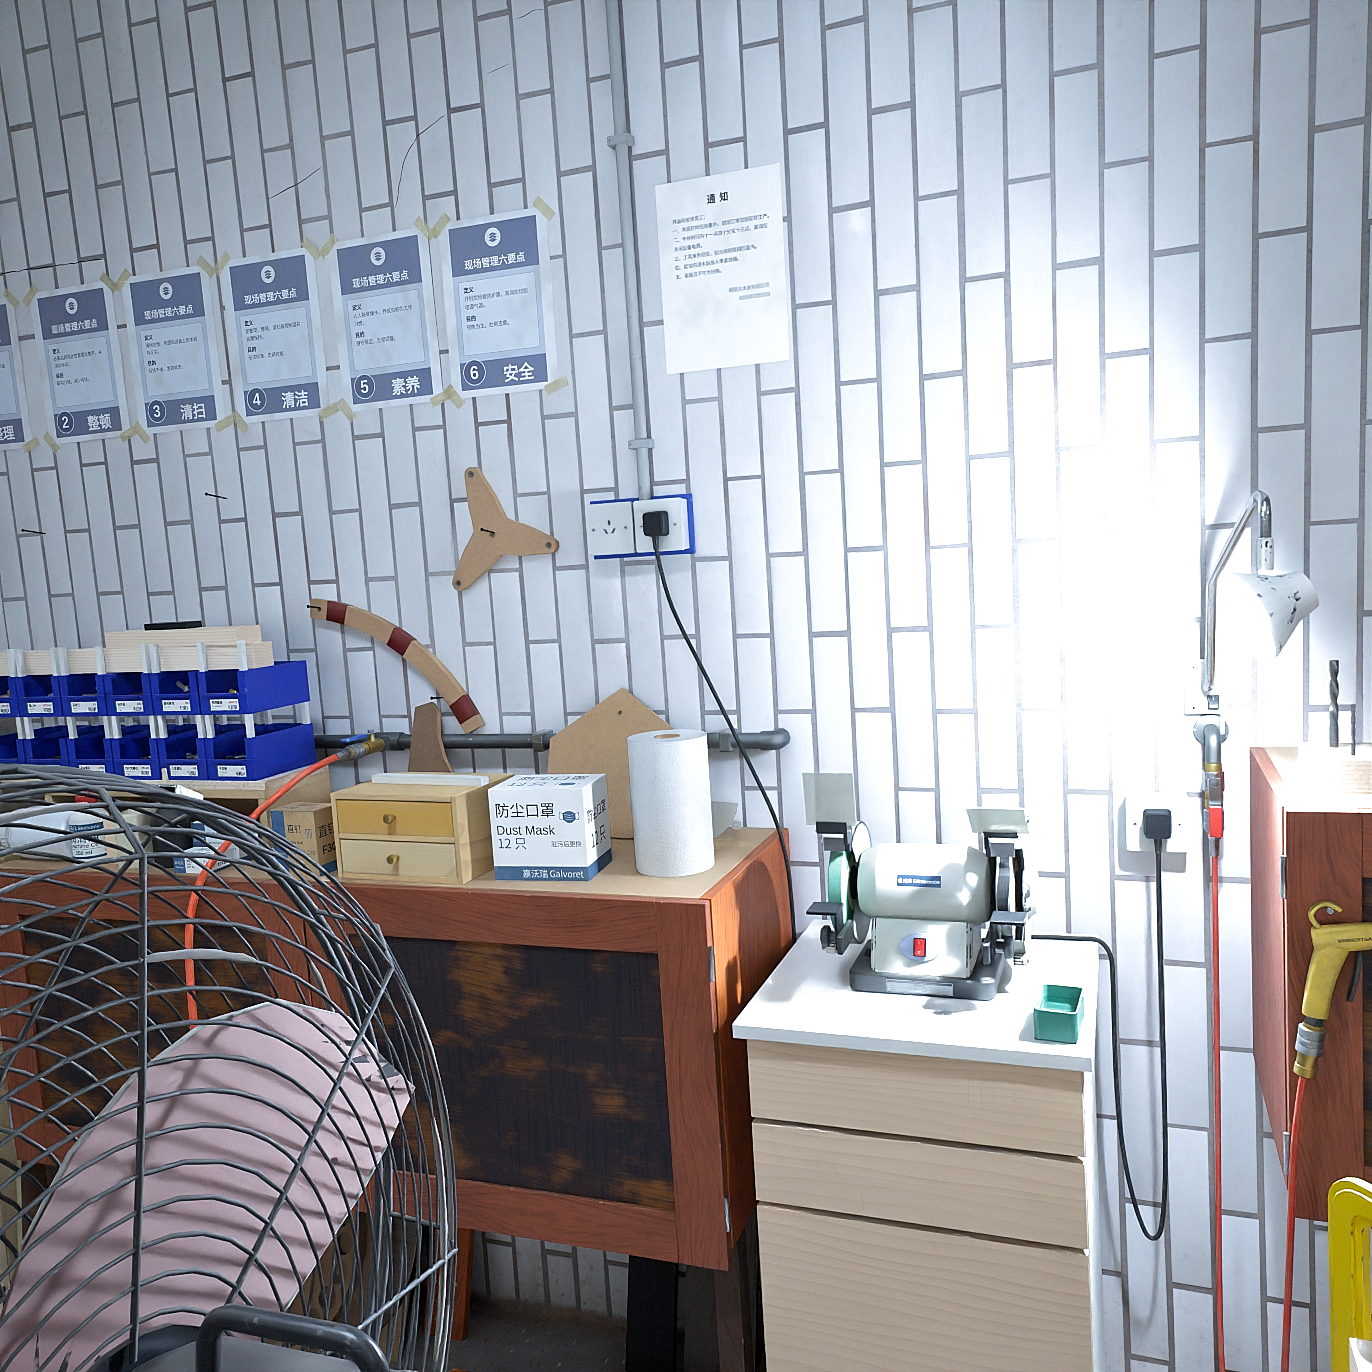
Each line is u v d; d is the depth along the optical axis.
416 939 1.763
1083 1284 1.451
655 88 1.883
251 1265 0.605
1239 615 1.437
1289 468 1.647
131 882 0.709
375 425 2.146
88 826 2.012
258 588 2.285
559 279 1.983
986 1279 1.493
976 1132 1.472
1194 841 1.754
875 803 1.915
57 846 2.037
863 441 1.844
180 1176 0.636
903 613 1.858
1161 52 1.636
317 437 2.192
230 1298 0.592
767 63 1.818
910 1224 1.530
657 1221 1.675
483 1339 2.214
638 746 1.713
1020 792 1.834
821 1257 1.569
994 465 1.781
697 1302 2.069
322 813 1.856
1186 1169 1.824
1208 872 1.755
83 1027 2.024
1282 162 1.603
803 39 1.795
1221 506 1.683
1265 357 1.639
